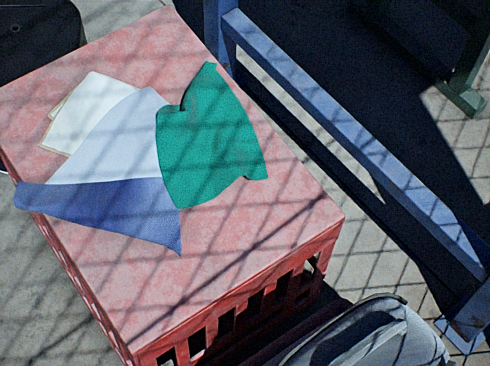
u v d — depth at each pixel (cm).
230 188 91.9
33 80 98.7
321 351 69.3
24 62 113.9
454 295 117.3
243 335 113.0
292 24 141.7
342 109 109.0
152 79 99.3
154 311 84.2
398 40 136.8
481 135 131.1
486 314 103.0
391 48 139.4
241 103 97.9
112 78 95.5
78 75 99.3
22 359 110.3
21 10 119.2
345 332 70.2
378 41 140.4
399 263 119.2
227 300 88.0
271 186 92.2
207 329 92.5
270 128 96.2
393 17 143.2
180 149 92.5
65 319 113.4
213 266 87.0
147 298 84.9
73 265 90.3
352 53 138.9
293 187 92.2
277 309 105.8
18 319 113.2
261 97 133.6
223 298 86.5
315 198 91.6
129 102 94.8
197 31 140.3
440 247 120.7
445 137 130.7
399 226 122.3
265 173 92.9
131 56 101.0
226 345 112.2
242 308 94.7
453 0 121.8
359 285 117.3
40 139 94.5
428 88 135.6
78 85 97.5
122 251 87.6
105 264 86.7
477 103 130.6
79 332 112.5
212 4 115.8
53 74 99.3
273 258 87.7
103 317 96.1
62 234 88.4
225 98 97.4
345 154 128.5
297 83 111.0
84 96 95.1
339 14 143.2
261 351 90.2
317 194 91.8
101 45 101.7
